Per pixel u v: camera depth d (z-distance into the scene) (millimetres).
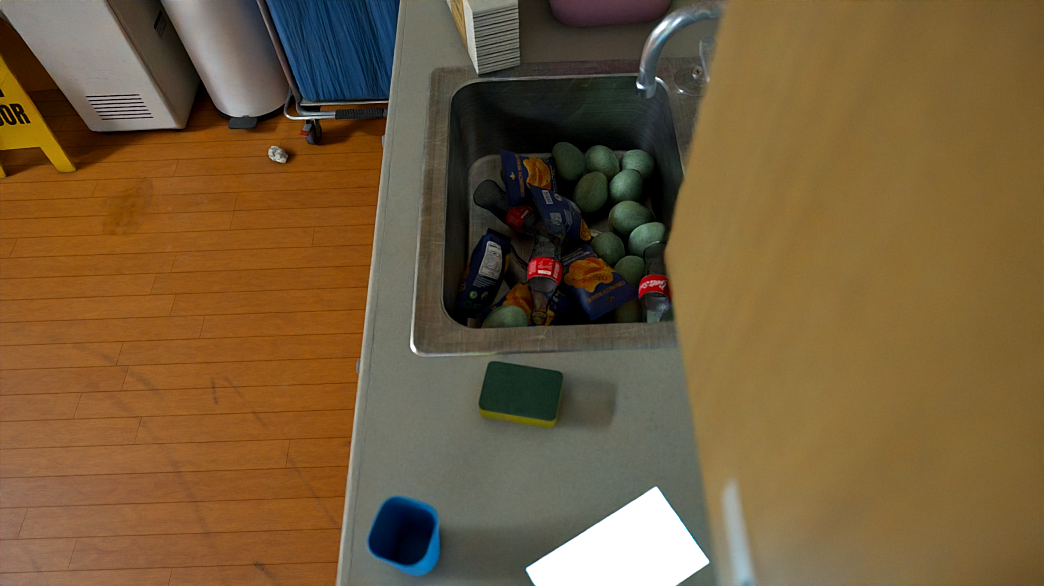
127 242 2179
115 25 2043
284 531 1696
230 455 1802
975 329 136
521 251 1222
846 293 191
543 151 1338
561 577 775
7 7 1985
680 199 394
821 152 204
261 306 2040
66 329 2017
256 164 2339
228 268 2116
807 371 221
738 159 284
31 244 2185
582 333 936
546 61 1230
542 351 924
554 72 1210
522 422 866
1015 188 124
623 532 799
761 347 264
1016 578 127
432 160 1108
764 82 250
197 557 1669
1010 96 124
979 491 137
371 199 2245
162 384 1915
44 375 1940
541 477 836
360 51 2100
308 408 1866
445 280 1009
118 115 2328
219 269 2115
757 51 256
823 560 214
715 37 1251
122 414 1871
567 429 867
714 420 337
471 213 1270
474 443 861
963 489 142
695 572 775
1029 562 124
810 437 220
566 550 790
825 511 211
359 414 886
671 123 1157
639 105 1251
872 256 176
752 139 266
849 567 196
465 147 1286
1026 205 121
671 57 1221
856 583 192
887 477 173
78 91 2241
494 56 1189
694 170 359
